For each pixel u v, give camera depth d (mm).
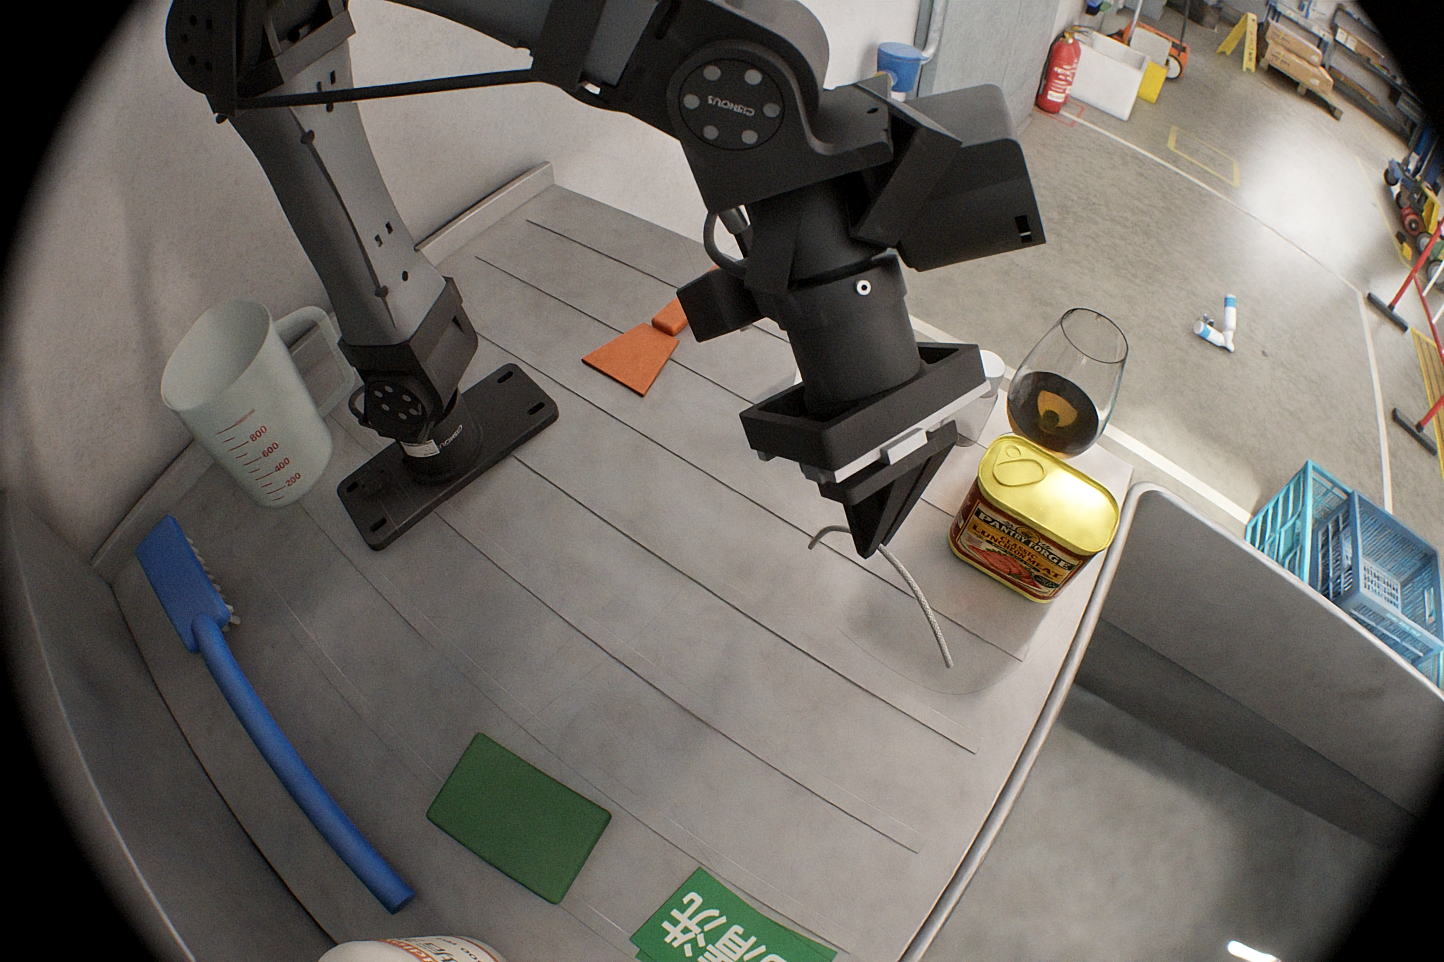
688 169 993
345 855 313
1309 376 1861
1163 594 589
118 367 386
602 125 783
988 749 399
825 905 344
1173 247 2209
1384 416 1787
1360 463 1642
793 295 284
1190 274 2116
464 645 429
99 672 294
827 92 265
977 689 423
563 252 662
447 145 604
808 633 445
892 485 303
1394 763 468
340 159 284
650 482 509
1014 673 429
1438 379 1957
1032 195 228
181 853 233
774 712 414
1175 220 2336
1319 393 1816
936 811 377
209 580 398
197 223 403
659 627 445
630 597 456
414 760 379
